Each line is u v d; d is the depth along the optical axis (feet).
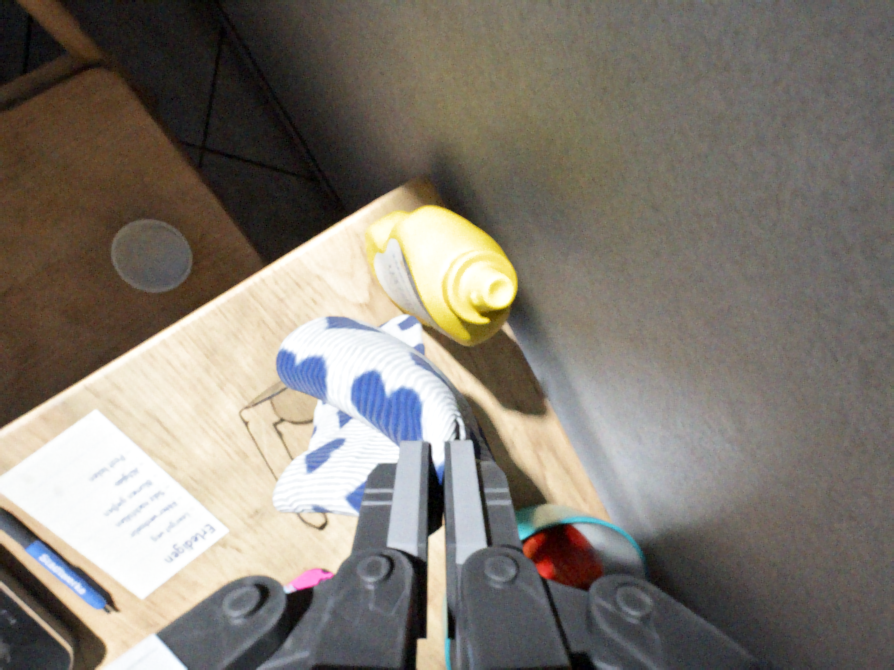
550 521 1.398
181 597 1.400
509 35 0.819
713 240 0.697
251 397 1.336
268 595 0.234
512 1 0.765
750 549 1.159
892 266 0.511
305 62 2.042
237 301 1.272
